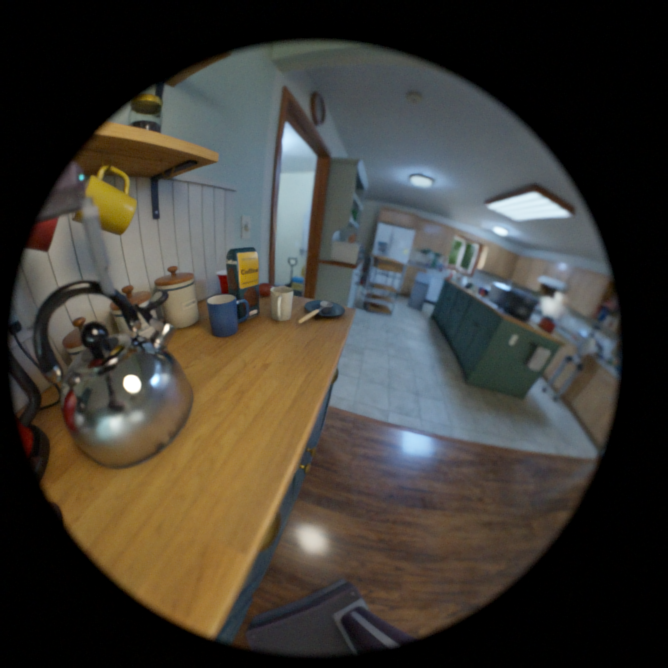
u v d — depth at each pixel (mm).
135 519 120
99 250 119
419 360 2164
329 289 2200
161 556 100
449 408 1512
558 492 638
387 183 2680
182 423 241
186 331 476
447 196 2384
